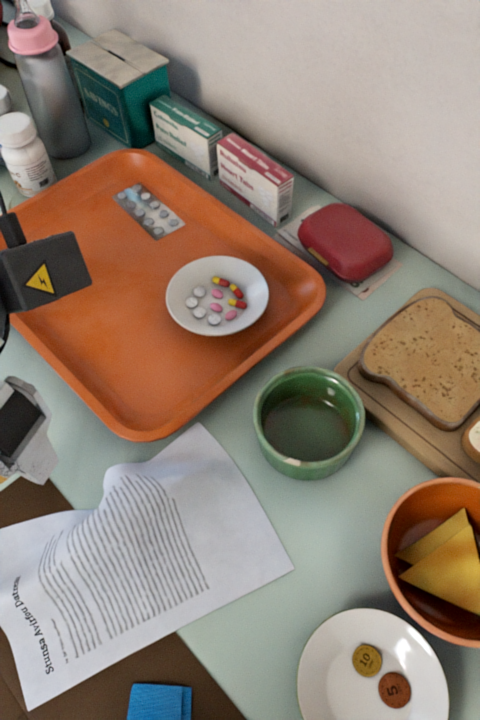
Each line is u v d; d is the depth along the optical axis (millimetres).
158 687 391
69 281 316
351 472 477
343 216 593
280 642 409
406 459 482
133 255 610
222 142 624
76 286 320
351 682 387
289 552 443
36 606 408
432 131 509
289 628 414
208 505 453
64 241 314
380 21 482
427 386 490
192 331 527
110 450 492
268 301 572
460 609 409
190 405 494
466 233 549
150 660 404
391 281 588
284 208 620
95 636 412
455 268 587
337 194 655
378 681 387
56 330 558
